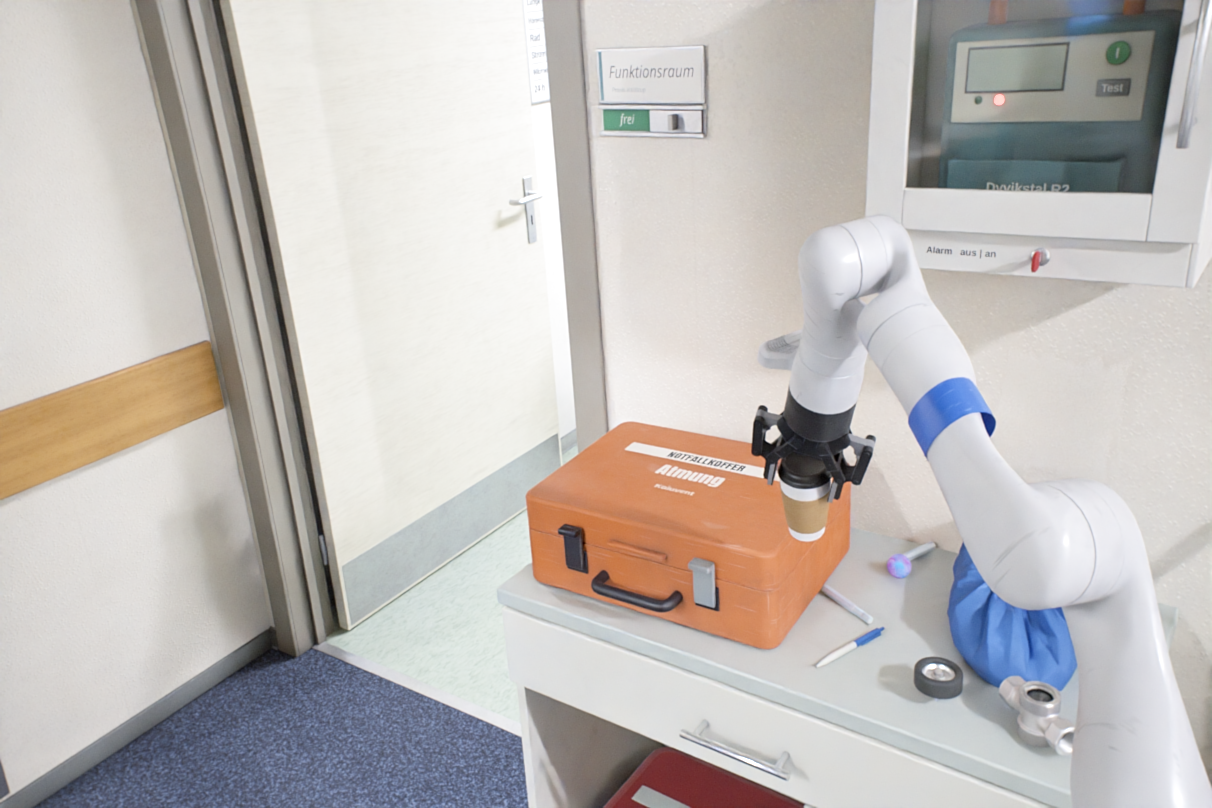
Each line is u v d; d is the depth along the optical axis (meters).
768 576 1.446
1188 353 1.428
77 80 2.377
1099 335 1.481
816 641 1.515
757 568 1.447
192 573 2.804
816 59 1.576
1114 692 0.801
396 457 3.133
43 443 2.408
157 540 2.703
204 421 2.758
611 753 2.061
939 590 1.615
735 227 1.745
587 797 2.008
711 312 1.827
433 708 2.745
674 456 1.741
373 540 3.111
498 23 3.207
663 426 1.974
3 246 2.301
